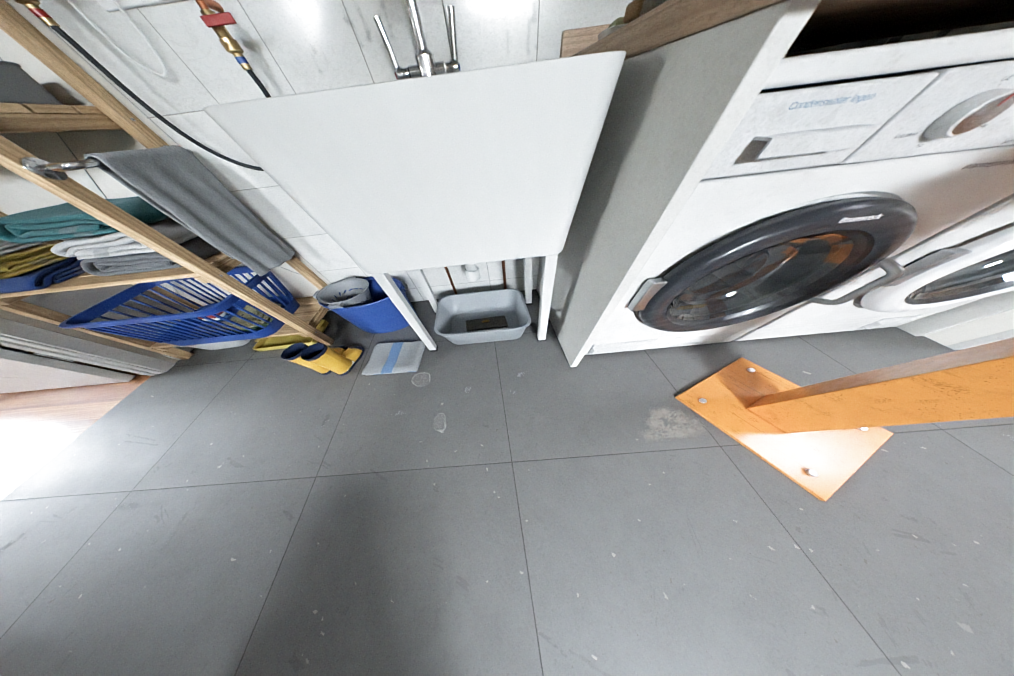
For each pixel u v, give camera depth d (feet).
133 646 1.512
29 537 2.022
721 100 0.705
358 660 1.389
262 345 3.632
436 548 1.721
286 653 1.433
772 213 1.222
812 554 1.526
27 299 2.500
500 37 1.595
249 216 2.349
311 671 1.376
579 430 2.247
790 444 1.966
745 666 1.256
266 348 3.486
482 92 0.897
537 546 1.678
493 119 0.974
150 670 1.434
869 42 1.664
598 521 1.747
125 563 1.829
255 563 1.756
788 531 1.614
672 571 1.530
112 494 2.220
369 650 1.412
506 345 3.162
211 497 2.119
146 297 3.067
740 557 1.547
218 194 2.077
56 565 1.861
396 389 2.801
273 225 2.697
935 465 1.801
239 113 0.901
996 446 1.852
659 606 1.430
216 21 1.337
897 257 1.593
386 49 1.607
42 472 2.451
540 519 1.787
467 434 2.321
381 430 2.437
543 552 1.652
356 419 2.558
